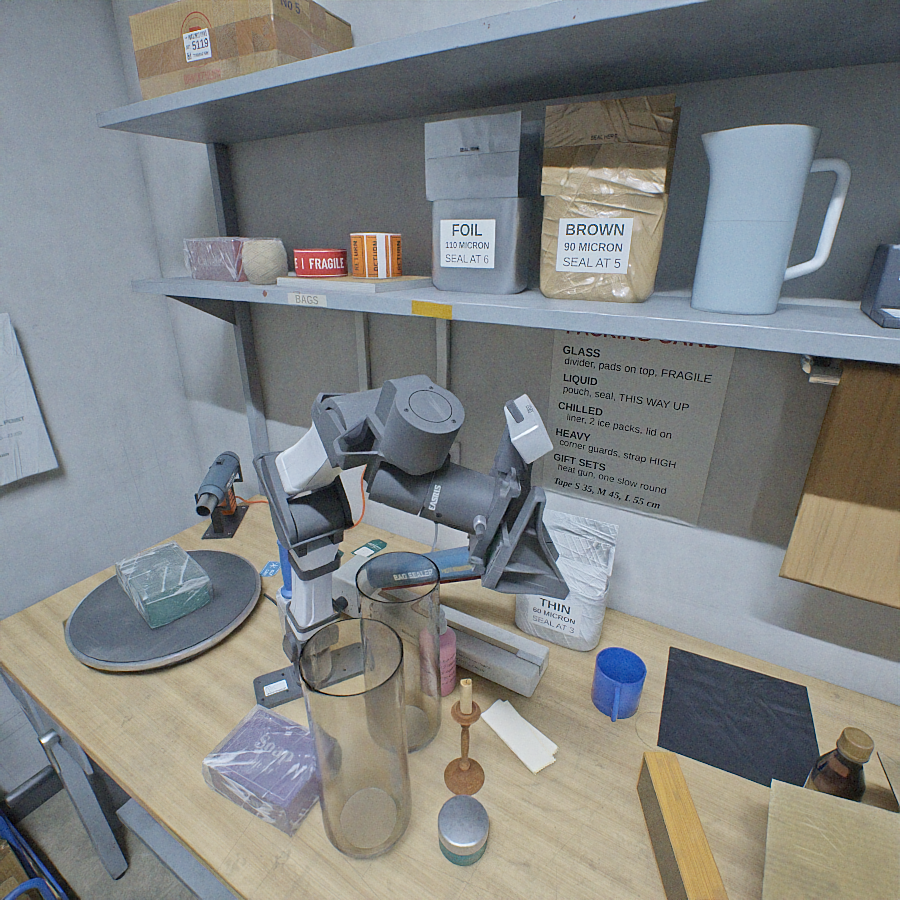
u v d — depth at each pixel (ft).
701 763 2.432
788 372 2.497
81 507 4.674
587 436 3.153
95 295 4.416
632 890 1.940
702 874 1.763
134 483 5.070
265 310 4.290
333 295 2.653
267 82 2.420
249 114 2.942
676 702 2.760
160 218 4.611
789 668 2.988
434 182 2.598
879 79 1.981
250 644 3.153
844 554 2.292
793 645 2.930
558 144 2.206
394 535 4.341
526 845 2.096
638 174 2.103
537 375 3.205
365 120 3.114
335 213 3.586
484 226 2.512
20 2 3.545
